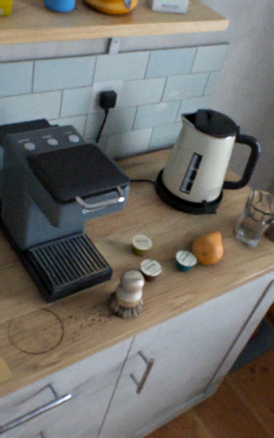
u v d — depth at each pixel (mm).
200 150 1140
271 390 1947
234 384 1931
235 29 1289
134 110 1265
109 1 835
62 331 907
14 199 931
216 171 1178
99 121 1220
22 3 817
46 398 960
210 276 1091
